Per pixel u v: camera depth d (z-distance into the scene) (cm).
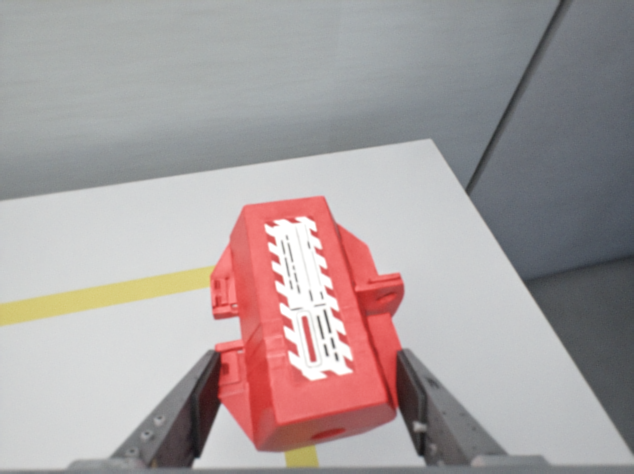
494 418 33.1
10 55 38.3
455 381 34.7
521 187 80.9
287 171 48.9
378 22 45.4
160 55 42.0
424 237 43.8
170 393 11.6
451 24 48.0
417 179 49.0
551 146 72.6
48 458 30.2
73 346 35.2
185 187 46.7
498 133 67.4
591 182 86.7
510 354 36.4
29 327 36.1
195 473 6.3
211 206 45.2
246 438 31.5
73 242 41.6
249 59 44.8
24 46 38.0
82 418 31.9
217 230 43.3
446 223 45.1
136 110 46.1
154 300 38.1
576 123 69.2
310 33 44.3
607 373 108.6
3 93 40.9
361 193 47.3
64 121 44.9
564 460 31.4
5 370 33.8
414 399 12.3
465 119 61.3
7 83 40.2
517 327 37.9
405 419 13.4
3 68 39.0
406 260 41.9
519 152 71.5
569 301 121.2
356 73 49.9
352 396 12.4
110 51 40.4
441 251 42.8
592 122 70.2
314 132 55.6
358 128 57.1
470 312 38.7
